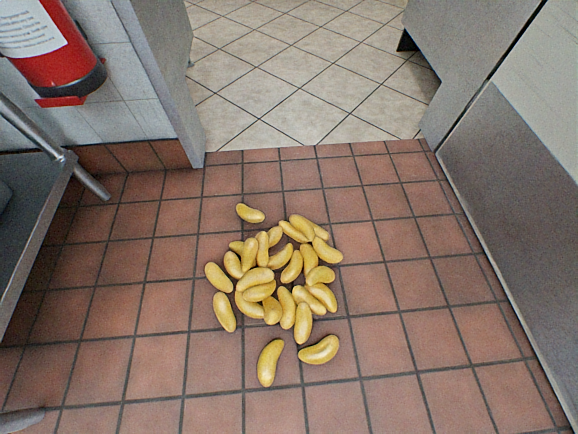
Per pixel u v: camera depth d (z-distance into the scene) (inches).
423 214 34.30
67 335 26.73
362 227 33.31
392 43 57.21
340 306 28.28
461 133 33.28
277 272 30.26
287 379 24.79
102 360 25.57
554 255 22.95
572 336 21.85
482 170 30.38
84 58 19.73
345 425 22.95
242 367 25.31
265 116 44.44
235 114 44.73
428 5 43.42
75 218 34.02
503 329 26.98
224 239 32.46
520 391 24.14
